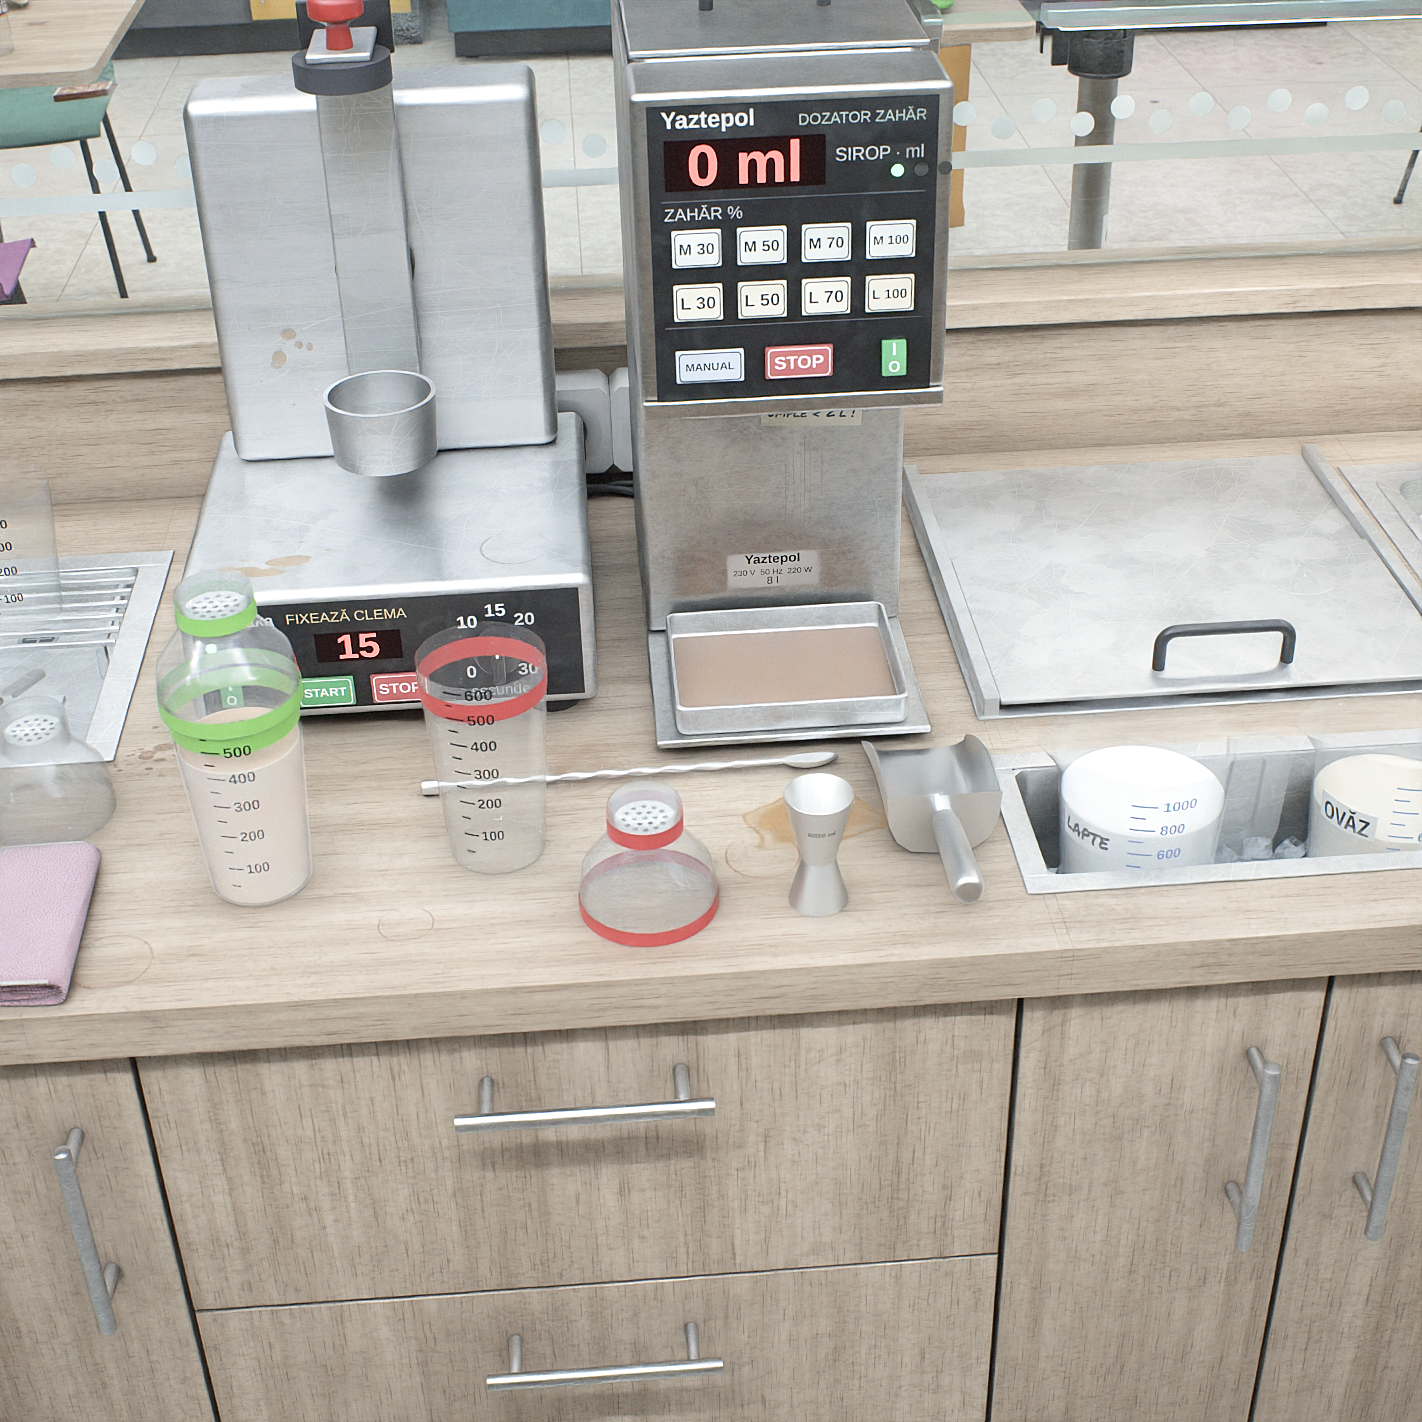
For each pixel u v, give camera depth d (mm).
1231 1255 1531
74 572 1800
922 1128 1438
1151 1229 1509
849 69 1302
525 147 1556
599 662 1651
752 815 1473
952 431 1937
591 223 5113
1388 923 1355
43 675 1678
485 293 1615
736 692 1568
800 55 1340
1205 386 1932
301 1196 1429
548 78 6174
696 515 1597
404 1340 1514
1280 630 1580
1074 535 1792
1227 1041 1416
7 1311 1469
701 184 1298
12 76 3700
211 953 1358
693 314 1341
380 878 1421
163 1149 1396
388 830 1468
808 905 1375
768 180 1300
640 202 1303
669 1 1433
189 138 1536
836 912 1378
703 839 1450
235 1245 1449
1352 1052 1430
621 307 1858
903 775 1506
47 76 3705
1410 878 1394
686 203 1305
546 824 1470
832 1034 1385
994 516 1825
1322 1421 1644
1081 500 1847
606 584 1756
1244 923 1359
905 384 1382
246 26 6454
